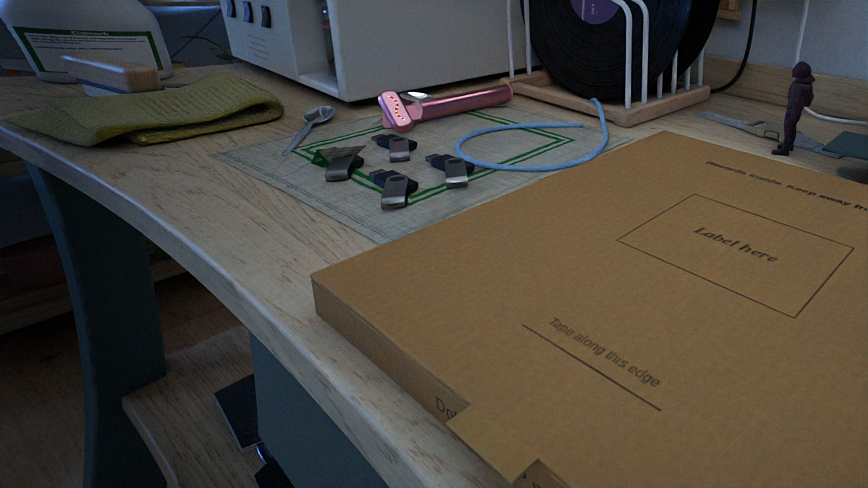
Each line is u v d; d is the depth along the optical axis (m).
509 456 0.209
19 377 1.619
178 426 0.804
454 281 0.312
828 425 0.226
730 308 0.296
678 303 0.299
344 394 0.270
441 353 0.258
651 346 0.267
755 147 0.602
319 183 0.483
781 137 0.615
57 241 0.805
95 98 0.625
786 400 0.238
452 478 0.228
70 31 0.739
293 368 0.309
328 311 0.309
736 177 0.459
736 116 0.706
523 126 0.632
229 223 0.419
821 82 0.715
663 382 0.245
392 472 0.248
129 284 0.828
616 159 0.489
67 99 0.619
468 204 0.454
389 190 0.450
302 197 0.457
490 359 0.256
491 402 0.232
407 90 0.728
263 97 0.624
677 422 0.225
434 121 0.650
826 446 0.217
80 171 0.515
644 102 0.677
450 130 0.623
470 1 0.773
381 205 0.435
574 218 0.385
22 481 1.370
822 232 0.377
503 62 0.836
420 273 0.318
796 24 0.768
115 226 0.803
